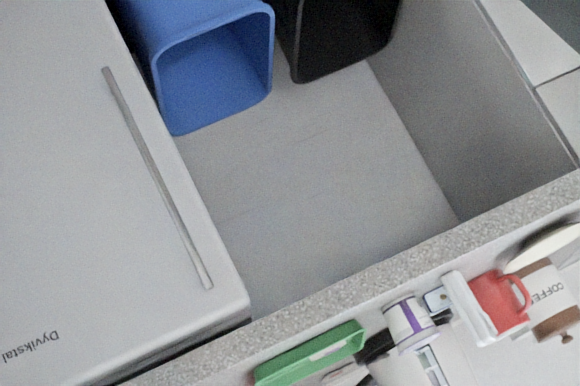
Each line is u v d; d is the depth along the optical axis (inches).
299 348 51.96
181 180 51.94
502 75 59.82
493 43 59.13
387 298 52.16
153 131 52.82
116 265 50.16
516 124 60.88
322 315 49.82
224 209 77.67
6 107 52.86
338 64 72.48
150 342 48.94
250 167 79.01
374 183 79.08
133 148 52.42
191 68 71.49
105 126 52.78
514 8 58.45
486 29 59.21
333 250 76.96
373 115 81.16
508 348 74.99
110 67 54.00
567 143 55.86
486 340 52.23
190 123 70.22
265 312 74.98
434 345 61.23
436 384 60.52
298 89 81.62
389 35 71.60
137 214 51.16
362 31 73.33
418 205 78.62
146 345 48.89
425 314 53.47
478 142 67.65
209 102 70.81
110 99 53.34
